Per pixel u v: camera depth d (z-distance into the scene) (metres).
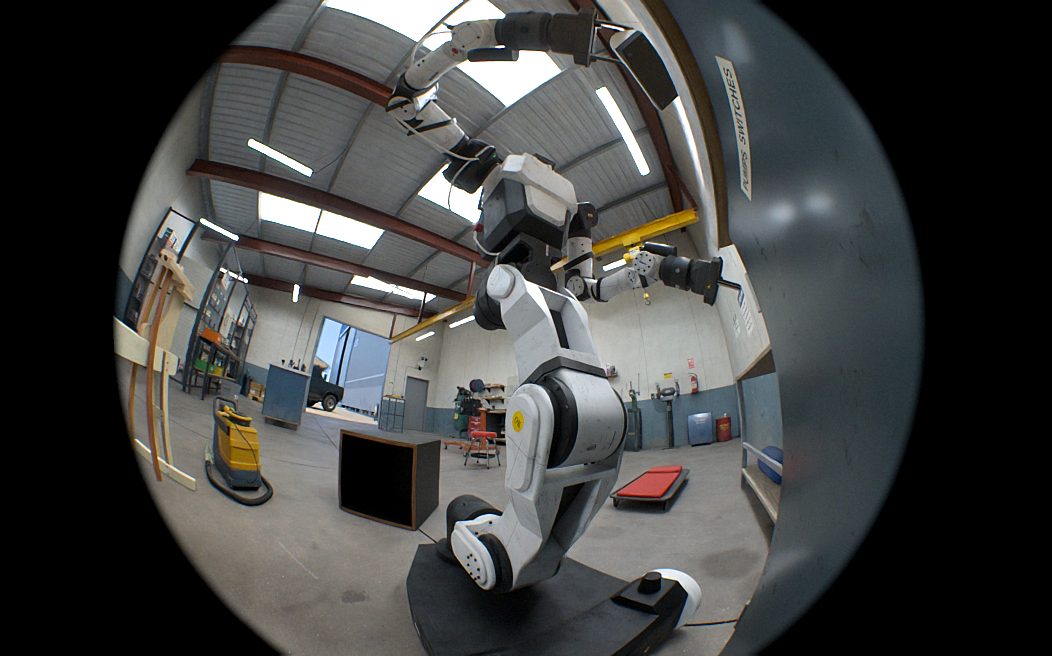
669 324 4.639
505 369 7.345
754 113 0.068
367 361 17.762
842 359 0.057
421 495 0.967
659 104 0.277
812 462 0.078
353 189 3.371
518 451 0.307
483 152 0.581
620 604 0.232
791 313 0.133
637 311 5.227
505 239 0.658
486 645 0.151
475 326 9.031
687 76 0.108
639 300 5.269
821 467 0.061
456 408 7.323
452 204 4.398
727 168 0.170
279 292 5.298
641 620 0.167
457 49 0.263
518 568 0.287
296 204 3.154
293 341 5.515
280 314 5.264
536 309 0.425
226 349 2.041
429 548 0.495
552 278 0.572
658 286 5.039
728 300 2.810
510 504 0.361
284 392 2.394
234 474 0.423
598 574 0.382
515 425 0.328
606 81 2.019
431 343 9.809
